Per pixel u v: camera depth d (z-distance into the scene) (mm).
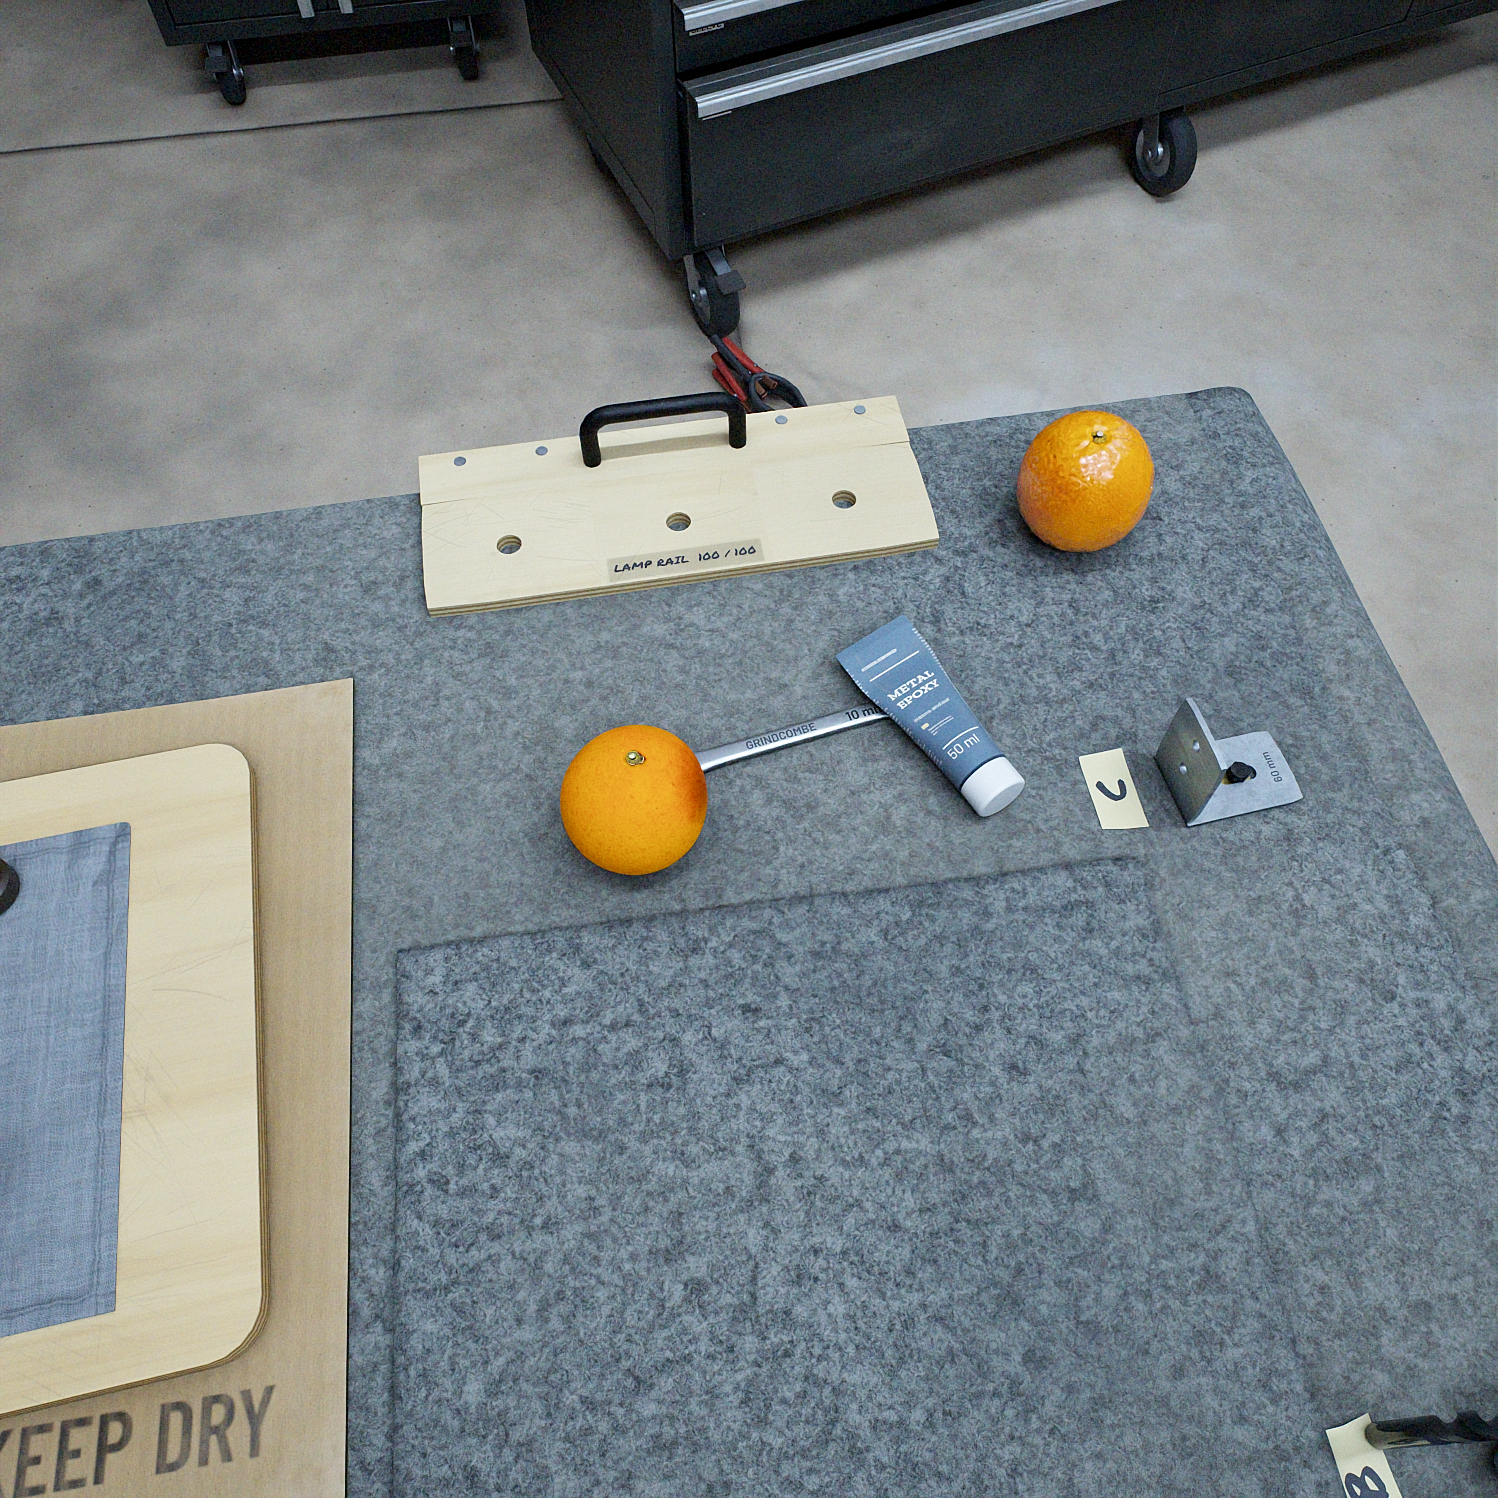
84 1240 525
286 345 1982
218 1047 568
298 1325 520
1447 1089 572
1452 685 1643
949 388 1927
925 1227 538
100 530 1788
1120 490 674
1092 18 1765
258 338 1991
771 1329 517
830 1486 488
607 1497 487
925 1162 551
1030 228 2121
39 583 726
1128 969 597
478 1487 489
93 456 1862
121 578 727
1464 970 602
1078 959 600
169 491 1826
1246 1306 521
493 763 663
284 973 599
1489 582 1730
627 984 594
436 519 738
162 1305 513
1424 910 618
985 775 625
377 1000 596
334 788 649
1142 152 2147
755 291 2043
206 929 597
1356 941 609
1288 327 1994
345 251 2098
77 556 736
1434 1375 512
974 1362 511
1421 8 2069
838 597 718
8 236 2122
